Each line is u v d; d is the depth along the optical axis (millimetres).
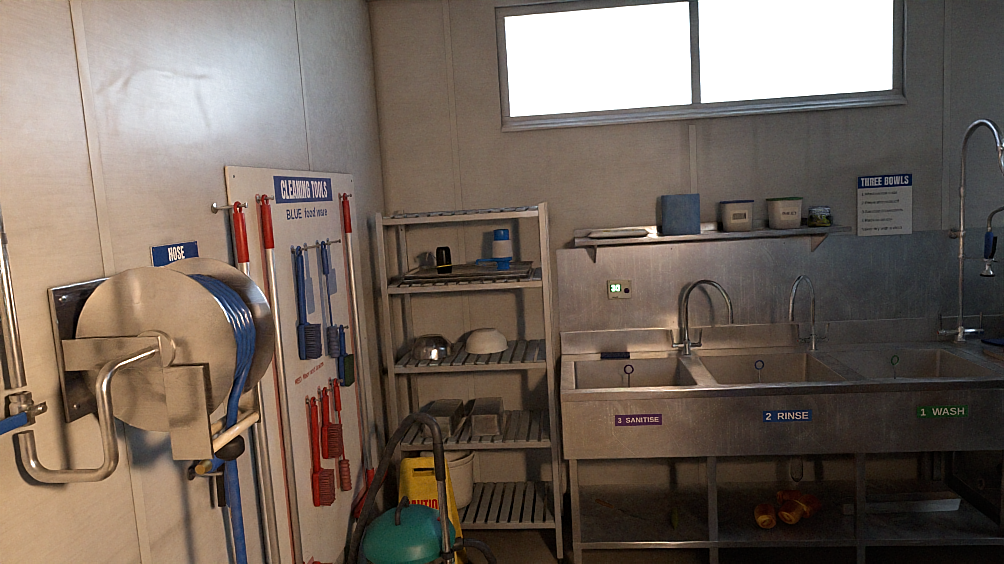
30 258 1241
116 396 1310
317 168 2696
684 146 3486
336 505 2688
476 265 3554
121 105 1518
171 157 1701
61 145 1331
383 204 3637
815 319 3526
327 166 2811
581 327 3642
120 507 1449
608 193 3549
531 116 3567
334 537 2649
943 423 2834
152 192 1616
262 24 2260
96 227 1418
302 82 2579
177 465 1662
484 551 2853
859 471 2916
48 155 1296
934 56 3328
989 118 3339
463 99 3559
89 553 1352
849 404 2860
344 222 2905
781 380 3409
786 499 3228
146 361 1277
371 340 3302
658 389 2933
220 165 1940
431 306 3707
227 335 1274
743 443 2921
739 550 3295
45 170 1287
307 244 2522
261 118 2218
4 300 1131
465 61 3535
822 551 3242
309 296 2517
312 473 2463
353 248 3057
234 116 2037
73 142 1364
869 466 3595
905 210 3419
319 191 2671
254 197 2114
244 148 2090
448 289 3160
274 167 2299
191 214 1778
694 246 3538
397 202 3656
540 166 3564
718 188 3495
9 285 1136
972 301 3445
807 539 2979
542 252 3095
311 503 2441
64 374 1293
